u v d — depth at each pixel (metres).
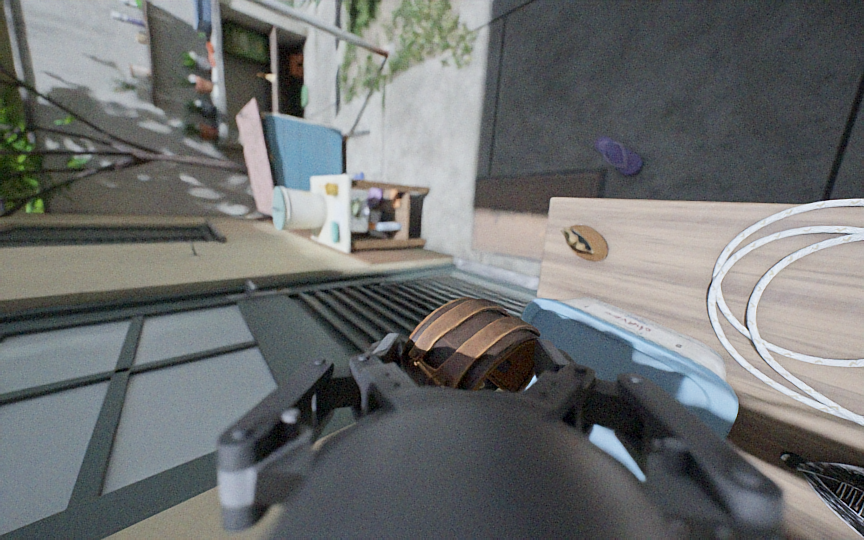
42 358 0.608
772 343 0.277
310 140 2.446
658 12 0.936
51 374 0.560
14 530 0.298
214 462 0.386
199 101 3.089
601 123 1.084
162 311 0.844
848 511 0.244
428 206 1.873
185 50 2.950
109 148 2.753
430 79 1.768
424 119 1.838
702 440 0.079
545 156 1.258
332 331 0.830
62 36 2.467
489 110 1.459
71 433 0.433
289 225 1.623
